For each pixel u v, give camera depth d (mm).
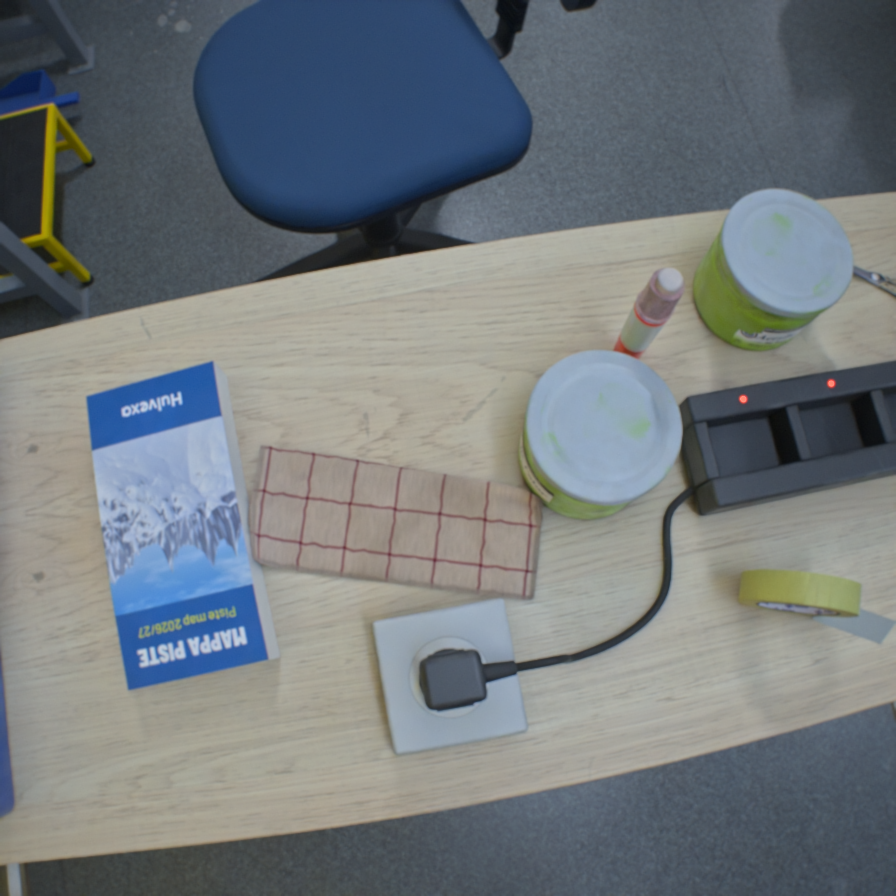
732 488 442
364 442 496
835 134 1588
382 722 451
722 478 444
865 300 523
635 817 1235
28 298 1487
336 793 440
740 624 465
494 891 1205
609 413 420
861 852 1211
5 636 463
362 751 447
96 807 436
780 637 463
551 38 1650
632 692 455
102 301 1483
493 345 513
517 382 506
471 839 1228
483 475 490
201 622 437
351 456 493
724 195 1541
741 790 1244
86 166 1566
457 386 505
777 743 1263
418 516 480
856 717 1272
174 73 1633
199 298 523
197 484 458
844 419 487
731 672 458
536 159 1561
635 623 463
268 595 471
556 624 466
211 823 435
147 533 451
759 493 441
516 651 462
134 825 433
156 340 515
